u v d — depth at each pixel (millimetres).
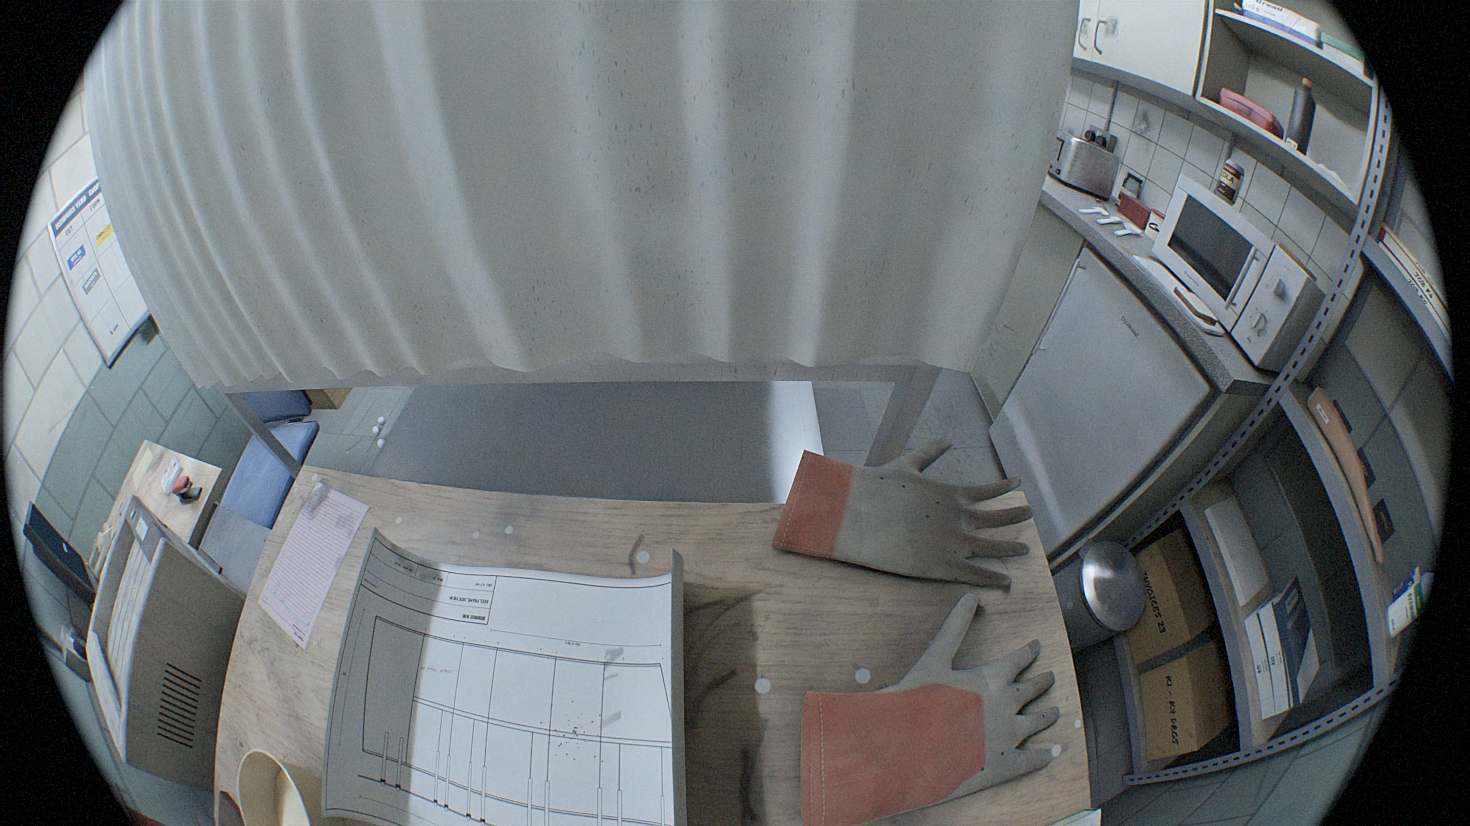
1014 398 1257
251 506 694
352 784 162
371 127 228
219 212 219
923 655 289
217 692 175
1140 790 431
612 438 1202
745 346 414
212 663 189
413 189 281
